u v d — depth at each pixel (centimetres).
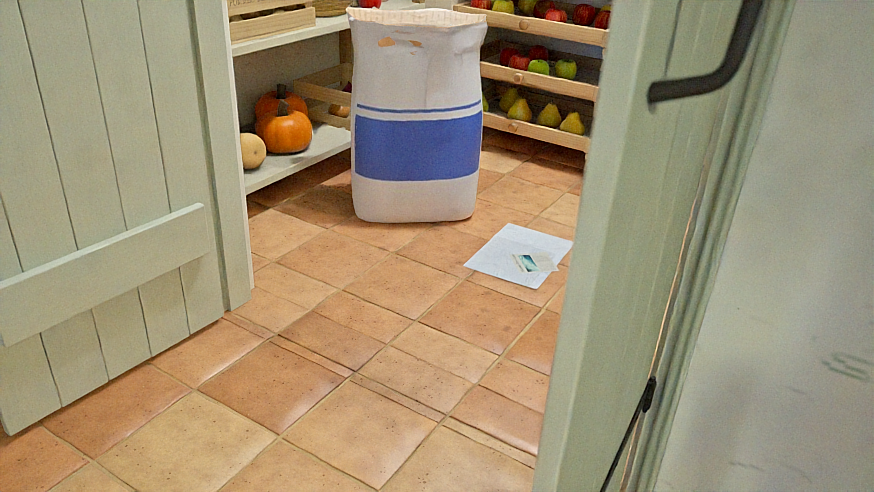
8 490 113.1
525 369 146.8
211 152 140.1
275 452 123.2
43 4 102.8
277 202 209.6
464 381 142.5
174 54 123.6
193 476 117.5
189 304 145.6
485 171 238.9
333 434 127.7
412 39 173.9
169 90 125.1
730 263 88.8
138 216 128.2
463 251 189.5
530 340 156.0
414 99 180.7
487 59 258.2
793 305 86.6
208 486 115.8
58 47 106.5
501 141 265.0
